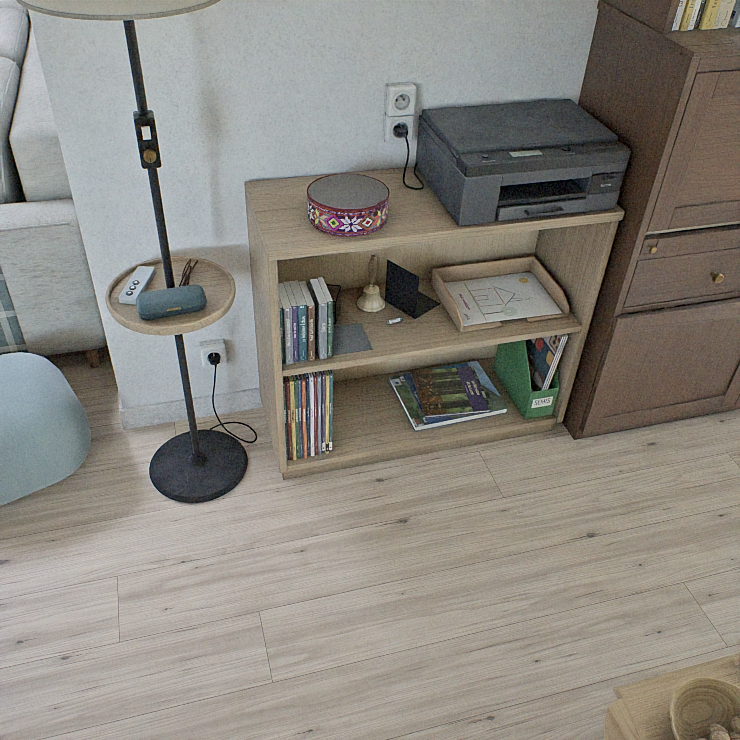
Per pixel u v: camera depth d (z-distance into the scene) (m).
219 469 2.209
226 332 2.238
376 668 1.783
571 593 1.959
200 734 1.652
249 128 1.865
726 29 1.724
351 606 1.907
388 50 1.835
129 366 2.221
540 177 1.760
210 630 1.843
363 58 1.831
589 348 2.184
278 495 2.174
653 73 1.730
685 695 1.336
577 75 2.016
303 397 2.031
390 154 2.014
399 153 2.019
